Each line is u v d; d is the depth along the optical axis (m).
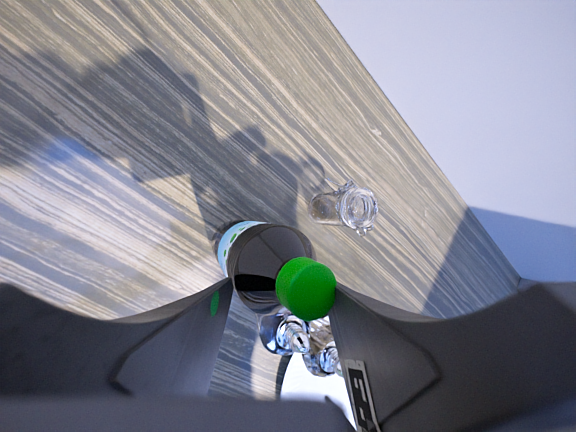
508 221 0.484
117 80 0.239
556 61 0.254
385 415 0.065
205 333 0.091
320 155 0.346
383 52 0.346
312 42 0.339
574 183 0.348
